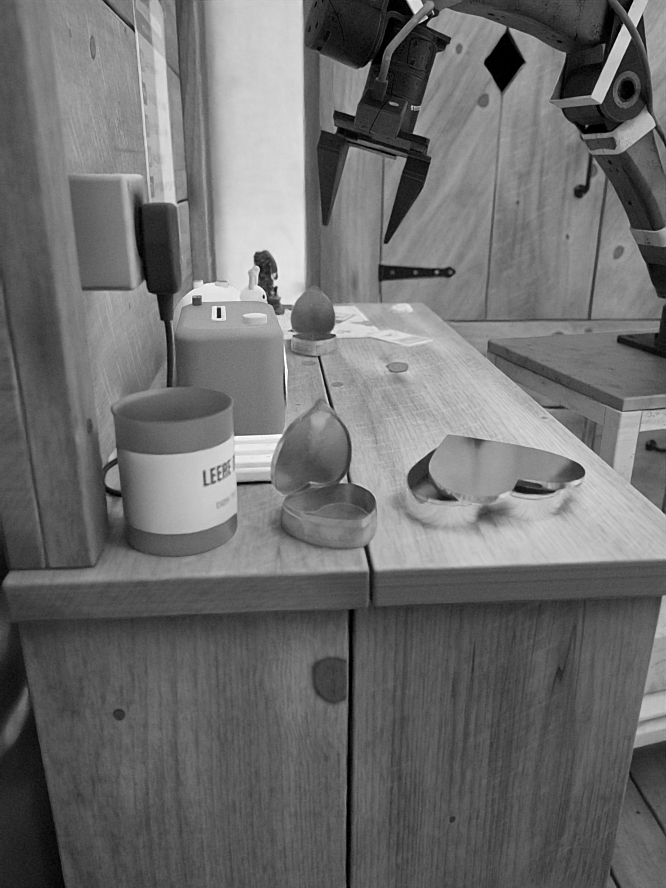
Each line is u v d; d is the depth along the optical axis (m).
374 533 0.460
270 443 0.579
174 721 0.465
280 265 2.602
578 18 0.766
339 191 1.625
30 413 0.386
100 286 0.449
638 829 1.112
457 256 1.701
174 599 0.420
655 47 1.576
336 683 0.465
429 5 0.662
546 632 0.465
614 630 0.469
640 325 1.795
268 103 2.412
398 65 0.722
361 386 0.786
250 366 0.592
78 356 0.397
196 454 0.416
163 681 0.454
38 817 0.639
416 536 0.462
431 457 0.554
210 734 0.472
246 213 2.529
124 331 0.651
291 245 2.579
